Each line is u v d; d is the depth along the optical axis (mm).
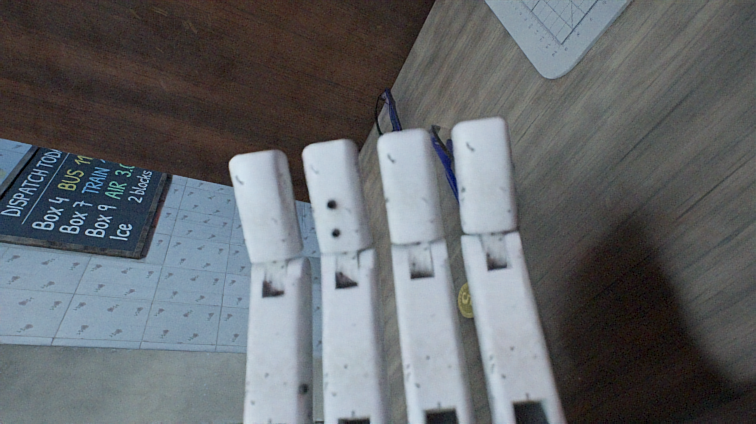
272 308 103
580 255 208
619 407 175
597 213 205
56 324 1189
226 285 1535
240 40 446
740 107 158
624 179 195
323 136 554
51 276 1279
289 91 499
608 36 221
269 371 97
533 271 234
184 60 450
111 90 457
